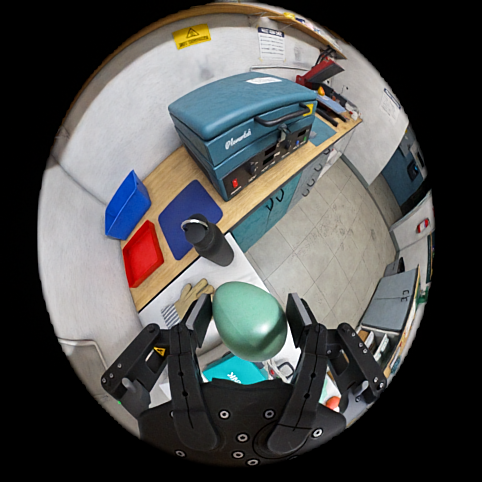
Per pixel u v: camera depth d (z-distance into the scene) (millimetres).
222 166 351
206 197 541
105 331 209
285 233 1360
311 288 1158
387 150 534
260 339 72
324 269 1183
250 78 347
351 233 1219
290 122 365
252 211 519
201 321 78
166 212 555
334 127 611
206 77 426
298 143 491
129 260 517
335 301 1056
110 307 302
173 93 407
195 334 68
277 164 547
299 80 582
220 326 86
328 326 991
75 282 156
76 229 230
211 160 318
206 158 360
